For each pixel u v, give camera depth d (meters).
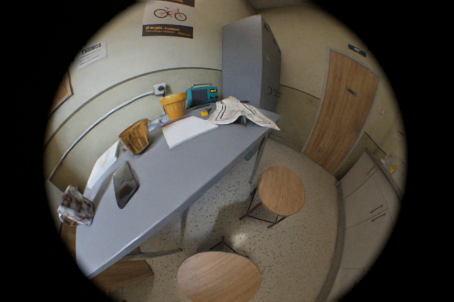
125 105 0.244
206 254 0.194
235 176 1.027
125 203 0.078
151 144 0.220
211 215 0.706
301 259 0.230
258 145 1.239
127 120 0.310
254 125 0.291
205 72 0.553
